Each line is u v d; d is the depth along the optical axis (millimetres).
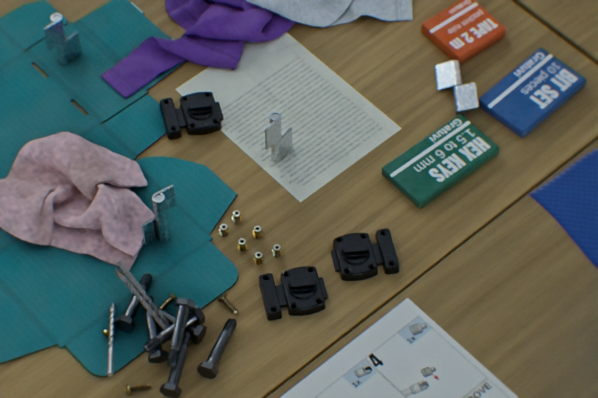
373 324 1854
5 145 2015
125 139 2015
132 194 1939
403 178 1954
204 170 1983
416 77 2062
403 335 1843
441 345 1834
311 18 2102
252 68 2078
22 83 2072
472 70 2066
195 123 2011
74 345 1846
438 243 1915
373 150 1997
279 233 1930
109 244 1919
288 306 1858
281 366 1826
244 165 1990
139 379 1821
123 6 2143
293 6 2095
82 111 2046
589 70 2060
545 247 1907
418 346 1835
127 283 1831
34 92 2063
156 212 1875
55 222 1941
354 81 2061
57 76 2077
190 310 1839
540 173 1969
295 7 2096
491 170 1974
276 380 1816
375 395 1800
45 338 1853
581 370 1811
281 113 2034
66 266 1908
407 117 2025
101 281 1895
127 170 1966
